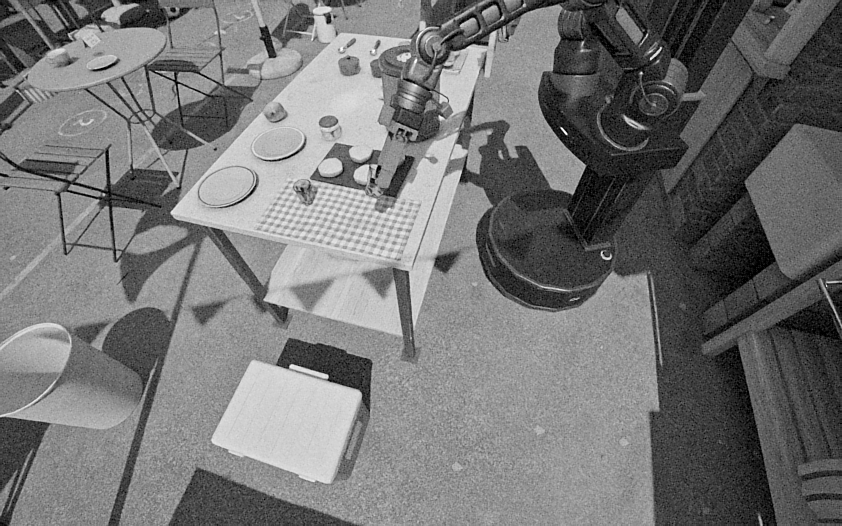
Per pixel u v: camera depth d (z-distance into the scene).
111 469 1.181
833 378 1.134
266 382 1.086
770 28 1.395
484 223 1.897
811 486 0.806
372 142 1.081
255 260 1.738
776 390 1.113
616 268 1.740
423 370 1.437
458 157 1.842
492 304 1.617
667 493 1.171
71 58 1.561
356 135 1.101
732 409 1.338
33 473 1.158
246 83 2.755
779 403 1.087
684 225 1.785
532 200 1.653
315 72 1.345
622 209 1.303
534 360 1.465
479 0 0.577
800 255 1.040
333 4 3.805
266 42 2.712
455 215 1.926
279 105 1.110
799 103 1.175
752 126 1.343
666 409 1.343
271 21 3.527
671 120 0.974
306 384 1.087
